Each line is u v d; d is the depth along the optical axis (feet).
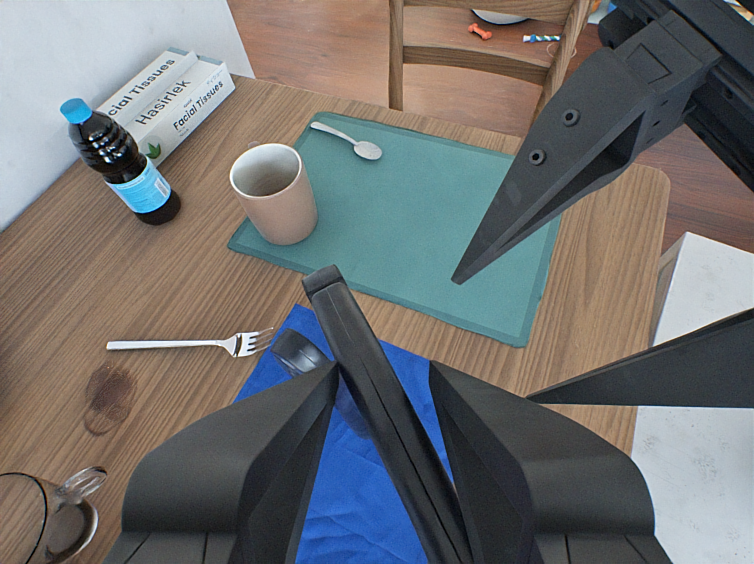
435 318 1.439
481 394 0.338
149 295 1.587
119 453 1.305
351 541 1.132
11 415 1.397
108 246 1.723
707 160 4.600
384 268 1.549
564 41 2.423
